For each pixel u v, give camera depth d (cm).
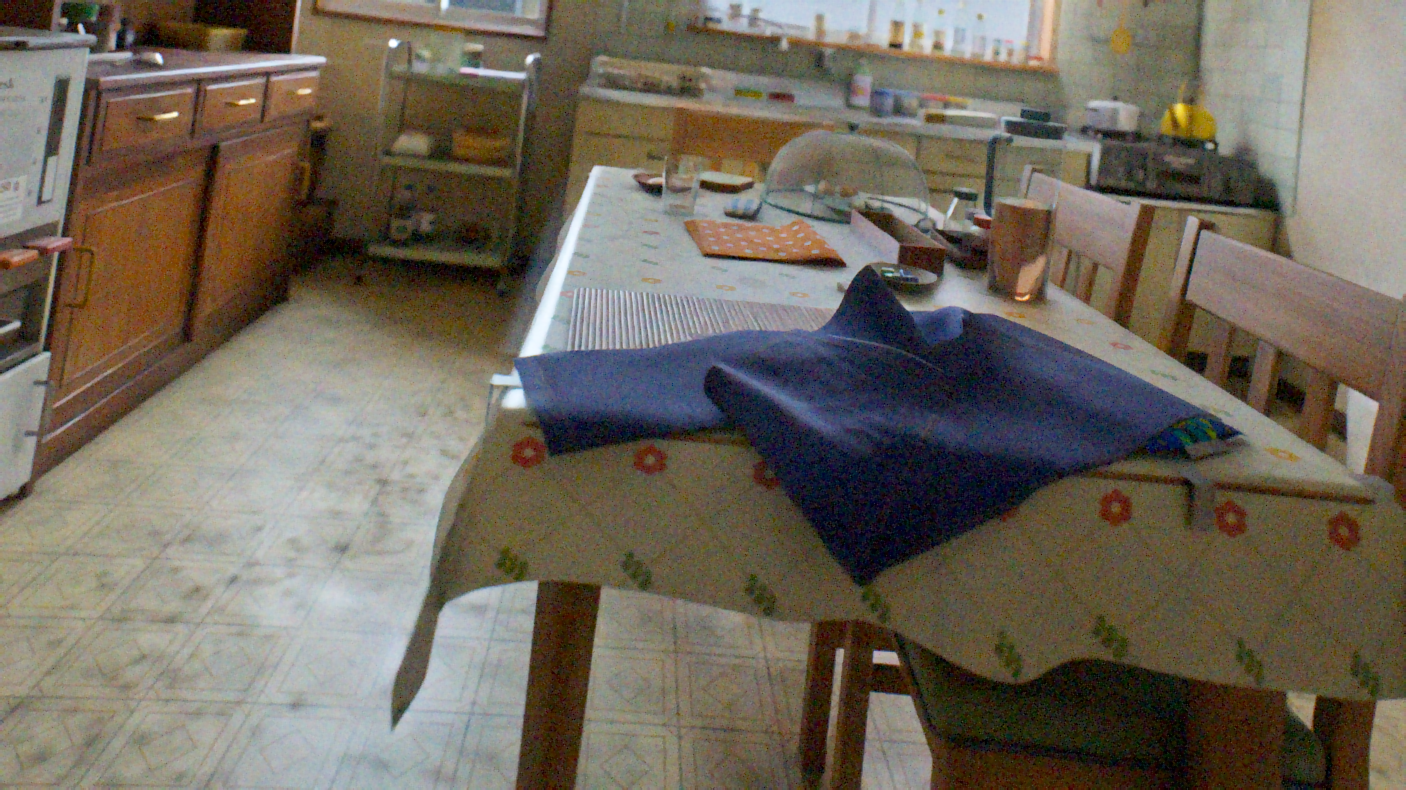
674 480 69.0
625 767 122.2
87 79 171.2
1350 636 70.1
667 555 67.1
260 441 197.2
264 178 259.6
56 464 179.4
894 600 69.2
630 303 100.3
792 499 66.2
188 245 223.0
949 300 118.6
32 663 130.3
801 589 67.5
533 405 70.9
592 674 138.4
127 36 239.5
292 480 183.1
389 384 234.0
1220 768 77.1
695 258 125.8
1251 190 322.4
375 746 121.3
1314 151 304.7
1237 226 317.7
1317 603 70.7
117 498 170.9
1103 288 313.6
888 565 66.6
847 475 66.9
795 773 124.5
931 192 310.6
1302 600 70.7
